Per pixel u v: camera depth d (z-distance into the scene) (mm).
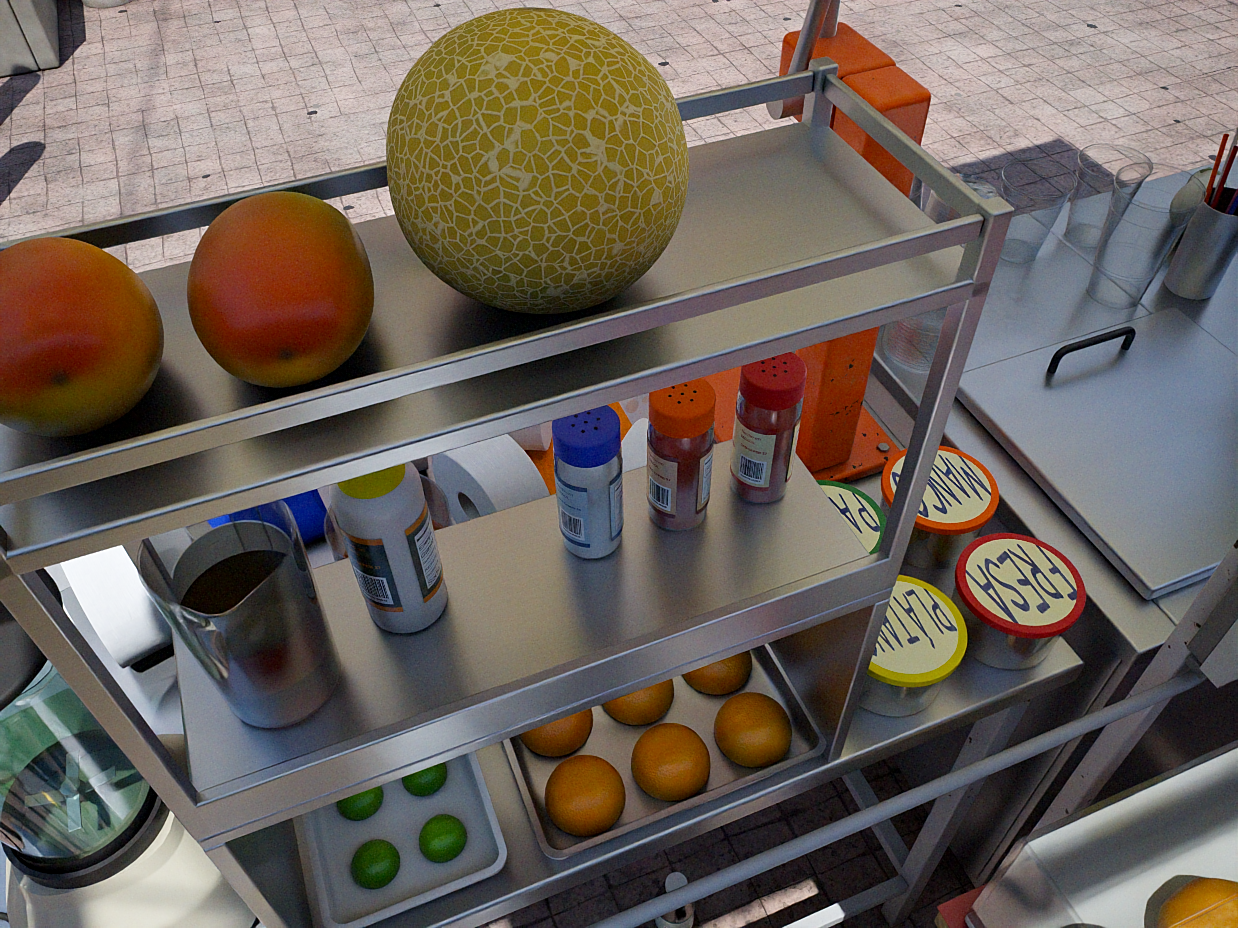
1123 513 1045
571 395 470
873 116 572
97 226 508
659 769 892
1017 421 1140
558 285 448
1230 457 1096
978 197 511
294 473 439
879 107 820
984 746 1134
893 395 1240
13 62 3578
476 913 844
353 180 543
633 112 424
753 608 675
